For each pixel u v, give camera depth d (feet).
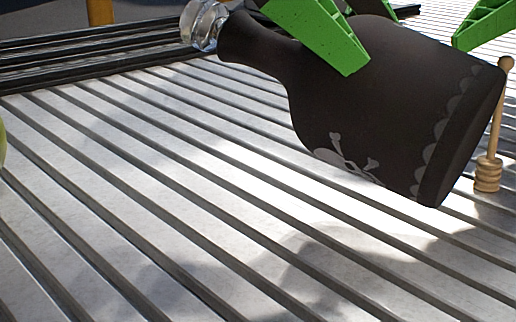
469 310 1.114
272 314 1.108
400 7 3.694
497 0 1.424
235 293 1.168
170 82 2.585
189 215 1.458
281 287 1.185
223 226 1.408
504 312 1.108
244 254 1.296
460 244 1.347
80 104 2.293
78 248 1.397
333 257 1.282
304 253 1.298
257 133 2.012
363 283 1.195
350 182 1.620
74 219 1.445
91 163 1.775
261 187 1.597
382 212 1.464
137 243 1.389
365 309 1.160
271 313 1.111
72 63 2.833
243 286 1.189
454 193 1.588
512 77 2.549
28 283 1.204
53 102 2.286
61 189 1.596
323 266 1.251
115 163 1.751
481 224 1.419
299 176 1.658
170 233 1.380
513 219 1.427
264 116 2.136
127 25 3.394
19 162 1.763
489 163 1.524
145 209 1.489
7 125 2.056
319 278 1.247
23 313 1.117
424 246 1.320
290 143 1.893
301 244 1.332
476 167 1.558
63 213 1.473
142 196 1.561
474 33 1.400
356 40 1.193
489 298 1.147
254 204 1.555
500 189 1.602
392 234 1.368
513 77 2.549
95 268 1.321
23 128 2.027
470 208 1.479
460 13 3.966
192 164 1.750
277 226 1.406
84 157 1.806
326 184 1.646
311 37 1.173
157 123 2.082
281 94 2.370
